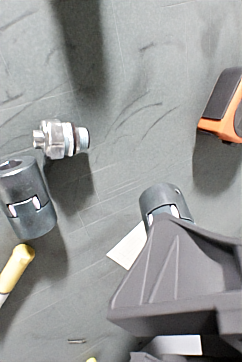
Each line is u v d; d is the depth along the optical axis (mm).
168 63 202
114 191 241
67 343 330
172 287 90
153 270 110
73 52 166
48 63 163
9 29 145
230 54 225
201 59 214
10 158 179
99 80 183
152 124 223
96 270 285
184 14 188
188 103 230
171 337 432
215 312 59
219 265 83
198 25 198
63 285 272
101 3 160
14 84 160
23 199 159
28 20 147
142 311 75
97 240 262
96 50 172
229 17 207
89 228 249
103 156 216
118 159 225
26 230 173
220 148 281
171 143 244
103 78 184
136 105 207
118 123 207
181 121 237
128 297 97
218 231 369
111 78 186
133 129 217
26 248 218
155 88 207
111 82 188
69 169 207
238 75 204
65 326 310
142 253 120
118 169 230
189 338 414
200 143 263
